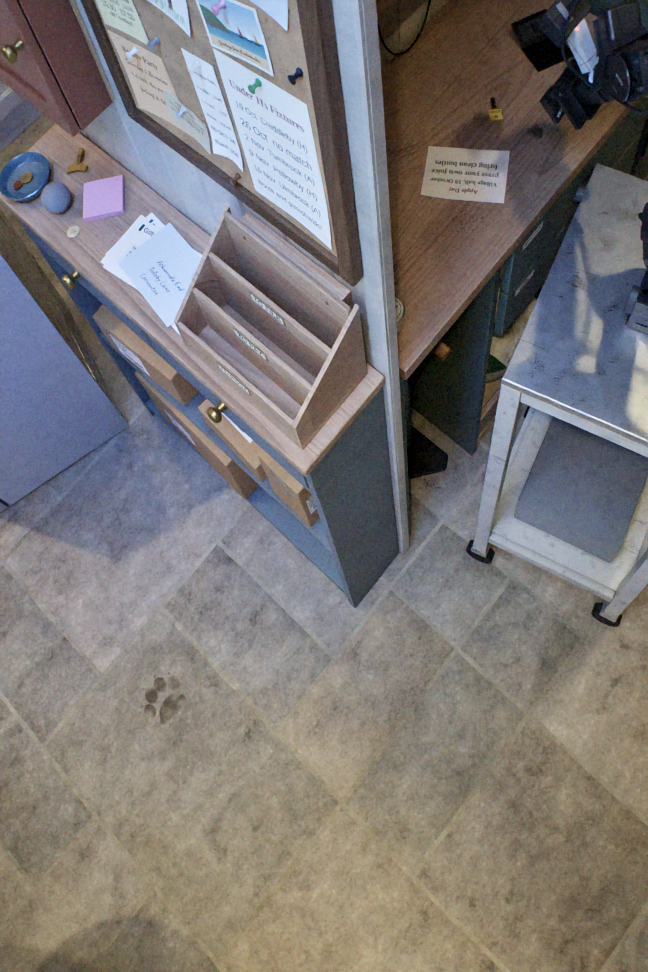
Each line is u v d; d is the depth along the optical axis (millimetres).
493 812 1817
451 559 2034
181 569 2122
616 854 1750
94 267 1374
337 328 1142
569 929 1710
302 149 882
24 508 2248
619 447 1743
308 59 733
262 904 1814
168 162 1266
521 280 1495
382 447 1445
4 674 2086
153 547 2155
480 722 1889
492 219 1348
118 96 1218
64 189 1395
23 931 1855
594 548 1734
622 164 1593
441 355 1535
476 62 1474
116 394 2338
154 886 1857
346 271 1007
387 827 1836
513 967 1699
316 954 1762
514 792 1826
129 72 1079
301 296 1158
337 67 741
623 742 1831
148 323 1319
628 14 1074
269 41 774
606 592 1752
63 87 1142
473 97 1445
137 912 1841
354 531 1614
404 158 1417
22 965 1828
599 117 1394
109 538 2181
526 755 1850
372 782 1875
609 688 1876
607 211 1279
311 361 1179
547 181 1360
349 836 1840
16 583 2172
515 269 1426
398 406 1340
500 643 1946
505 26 1498
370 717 1926
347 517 1521
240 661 2016
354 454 1346
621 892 1721
